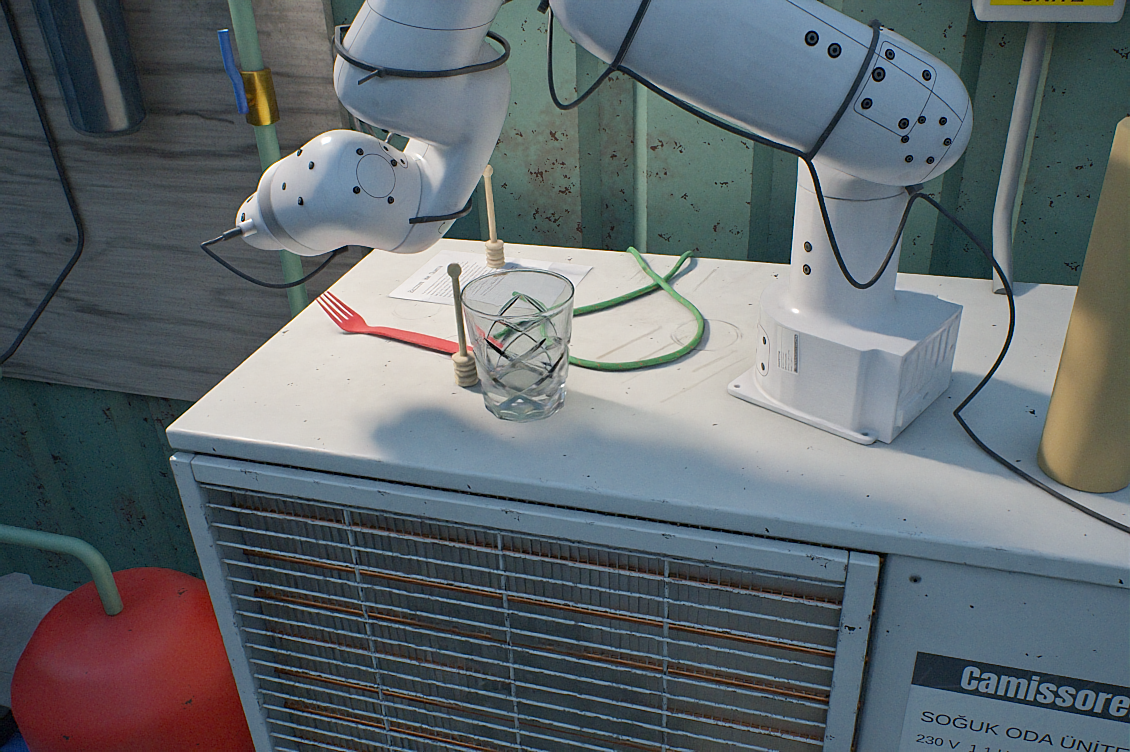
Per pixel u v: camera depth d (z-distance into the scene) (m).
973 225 1.072
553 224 1.192
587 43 0.558
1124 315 0.610
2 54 1.269
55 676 1.087
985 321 0.899
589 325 0.924
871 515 0.663
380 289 1.014
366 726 0.912
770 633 0.767
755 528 0.677
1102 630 0.645
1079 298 0.636
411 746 0.971
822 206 0.596
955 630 0.678
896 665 0.708
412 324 0.941
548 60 0.671
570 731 0.884
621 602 0.795
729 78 0.552
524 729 0.901
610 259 1.057
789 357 0.752
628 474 0.715
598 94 1.117
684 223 1.144
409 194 0.712
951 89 0.571
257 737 0.961
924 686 0.710
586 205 1.173
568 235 1.194
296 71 1.163
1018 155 0.968
